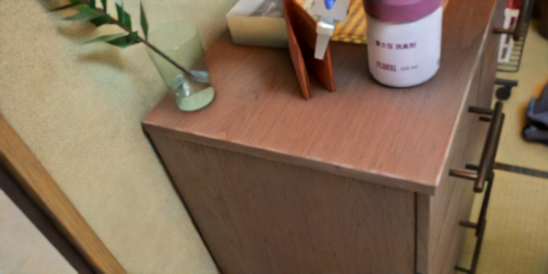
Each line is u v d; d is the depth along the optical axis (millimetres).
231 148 589
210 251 895
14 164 499
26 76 502
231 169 633
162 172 729
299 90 623
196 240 846
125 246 685
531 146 1416
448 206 671
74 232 586
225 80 677
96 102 591
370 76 614
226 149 604
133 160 668
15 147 496
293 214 640
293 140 555
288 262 752
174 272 804
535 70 1656
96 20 492
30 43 500
